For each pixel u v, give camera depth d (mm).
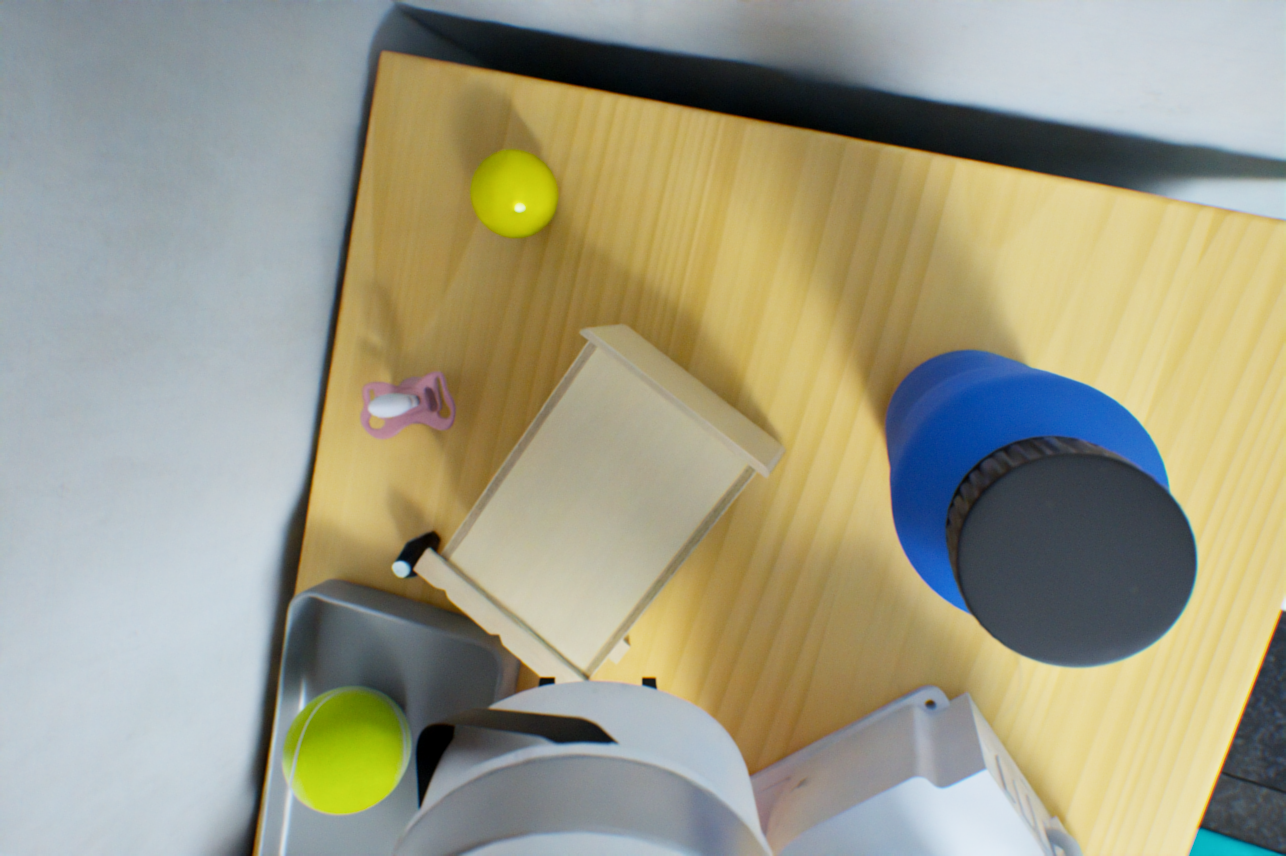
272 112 418
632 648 469
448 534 487
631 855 132
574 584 410
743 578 448
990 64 353
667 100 586
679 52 449
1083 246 390
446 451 480
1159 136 401
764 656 451
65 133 321
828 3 325
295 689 505
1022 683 421
